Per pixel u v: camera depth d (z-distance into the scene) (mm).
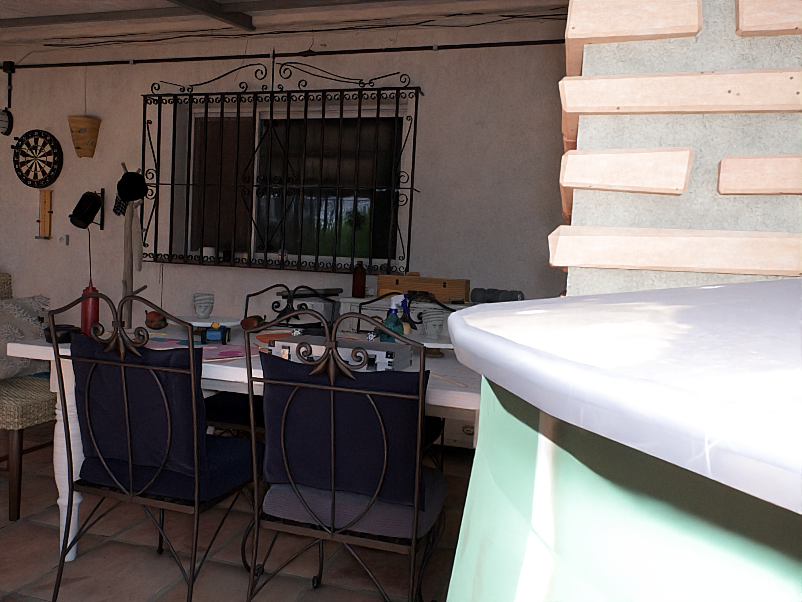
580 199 553
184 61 4402
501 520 141
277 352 1805
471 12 3789
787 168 493
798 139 504
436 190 3926
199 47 4364
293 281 4233
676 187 516
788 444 59
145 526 2409
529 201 3766
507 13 3739
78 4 3871
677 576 84
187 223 4273
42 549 2181
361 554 2269
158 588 1965
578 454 106
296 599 1946
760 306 131
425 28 3893
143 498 1723
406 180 3979
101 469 1790
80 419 1765
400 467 1492
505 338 121
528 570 123
